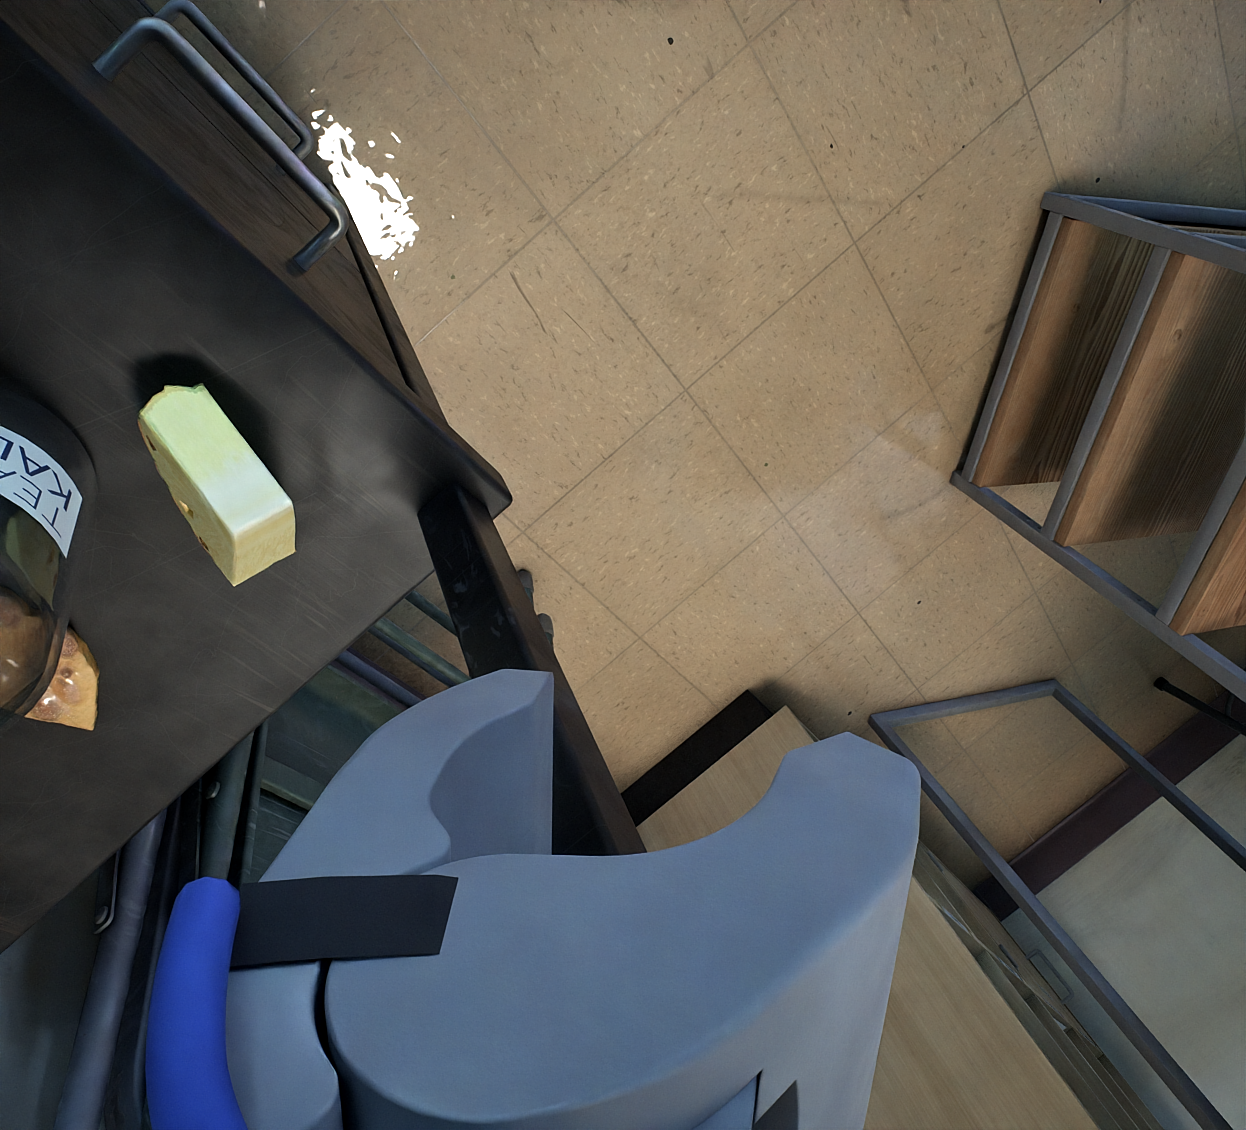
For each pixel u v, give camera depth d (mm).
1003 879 1481
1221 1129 1145
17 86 276
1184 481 1343
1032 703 1998
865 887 126
